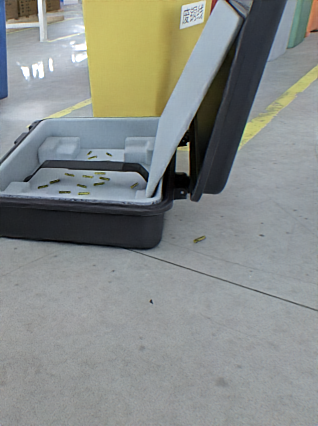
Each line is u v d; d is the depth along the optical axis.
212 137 0.594
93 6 1.245
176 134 0.656
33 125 1.155
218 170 0.625
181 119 0.668
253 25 0.522
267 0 0.519
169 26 1.132
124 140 1.121
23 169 1.012
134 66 1.233
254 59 0.550
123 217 0.708
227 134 0.600
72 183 0.976
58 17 5.286
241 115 0.585
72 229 0.754
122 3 1.181
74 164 0.944
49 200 0.738
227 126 0.595
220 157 0.616
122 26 1.208
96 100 1.373
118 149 1.134
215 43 0.660
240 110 0.582
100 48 1.286
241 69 0.559
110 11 1.215
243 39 0.532
